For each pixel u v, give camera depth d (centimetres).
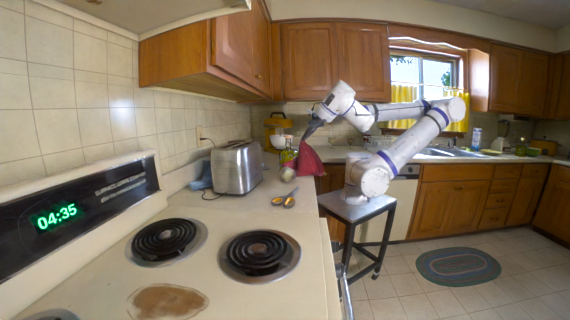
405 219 143.8
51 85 26.6
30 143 23.6
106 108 43.3
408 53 168.7
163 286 28.5
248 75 87.4
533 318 54.1
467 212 132.0
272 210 61.7
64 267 24.7
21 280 16.8
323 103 83.0
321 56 148.5
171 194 75.0
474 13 108.4
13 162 20.5
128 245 38.8
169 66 52.5
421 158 127.1
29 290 17.6
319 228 49.1
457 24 115.6
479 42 115.8
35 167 24.7
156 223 48.6
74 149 34.1
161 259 43.7
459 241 140.5
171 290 27.9
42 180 22.9
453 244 138.9
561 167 93.2
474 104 148.9
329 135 195.3
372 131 187.3
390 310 93.1
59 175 26.4
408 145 79.2
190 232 45.3
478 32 112.6
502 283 82.7
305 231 48.1
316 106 189.9
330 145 196.3
